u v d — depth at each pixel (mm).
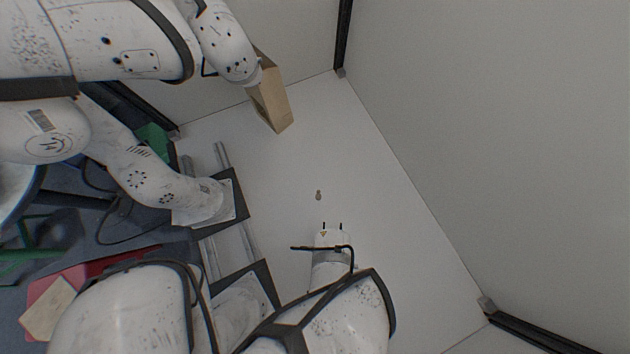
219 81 661
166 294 170
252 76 384
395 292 579
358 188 677
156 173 373
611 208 264
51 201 1151
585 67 237
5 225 785
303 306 221
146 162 378
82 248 1437
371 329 199
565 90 259
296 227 637
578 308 353
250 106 782
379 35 540
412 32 439
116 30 197
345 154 717
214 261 578
